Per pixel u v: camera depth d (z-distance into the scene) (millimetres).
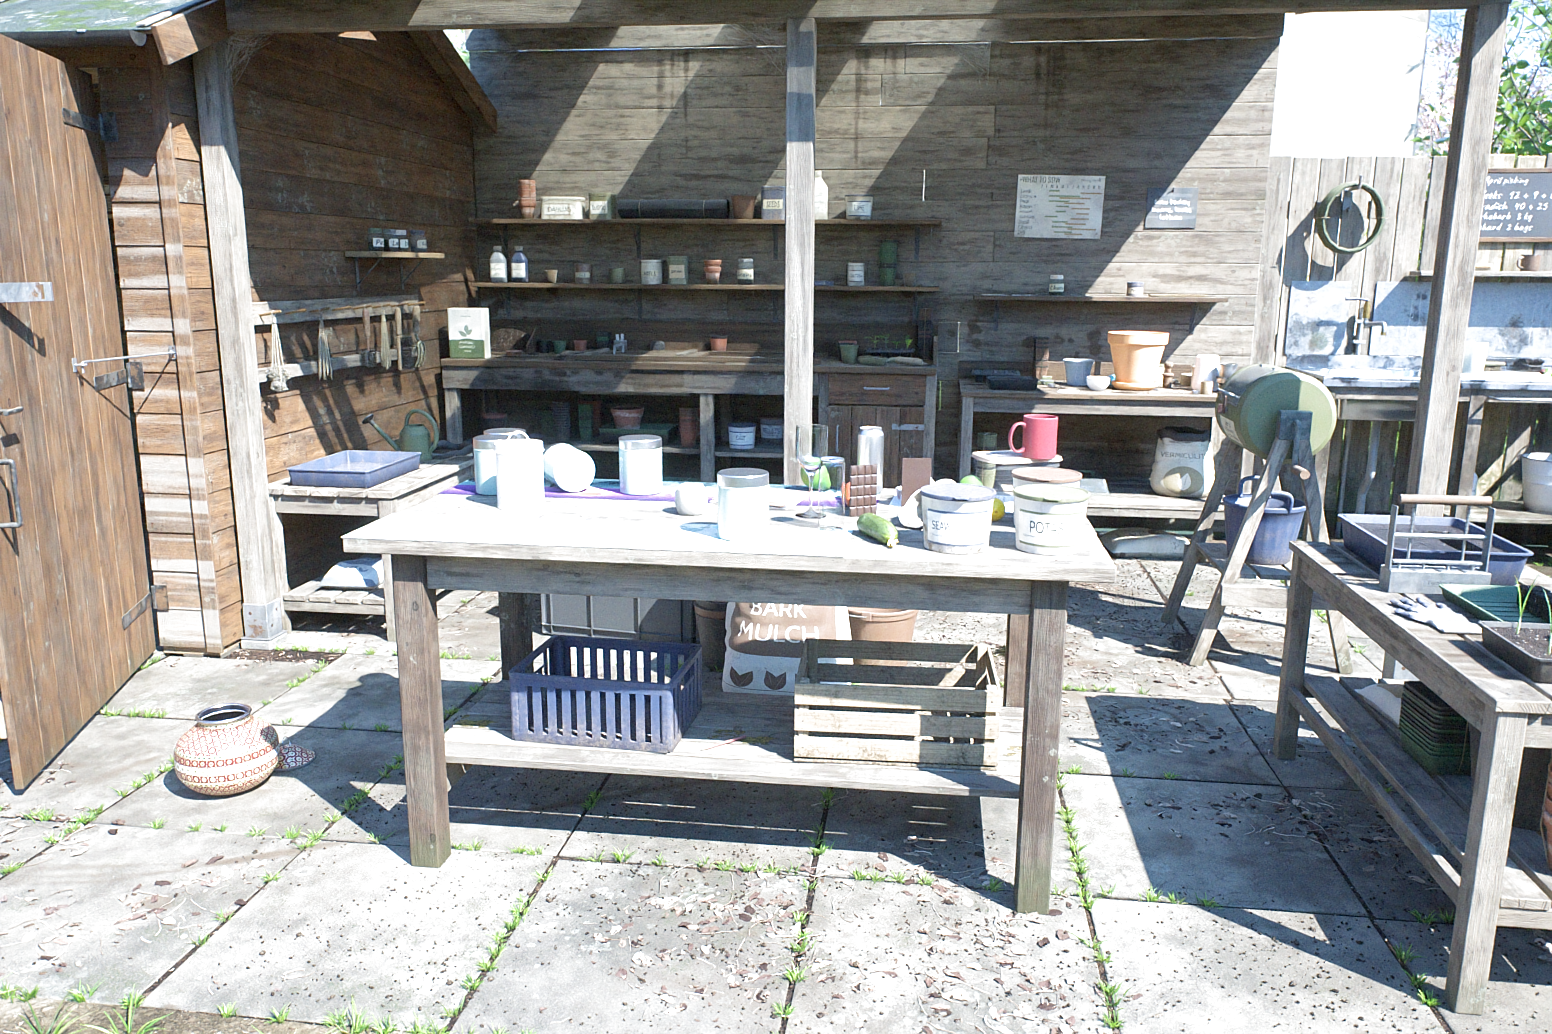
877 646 2900
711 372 5484
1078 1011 2144
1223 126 5543
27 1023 2044
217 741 2925
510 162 6025
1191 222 5644
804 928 2415
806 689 2601
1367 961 2306
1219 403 4194
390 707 3592
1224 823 2873
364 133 4924
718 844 2754
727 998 2173
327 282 4662
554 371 5583
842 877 2617
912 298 5901
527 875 2605
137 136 3691
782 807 2946
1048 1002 2165
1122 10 3362
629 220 5807
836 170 5821
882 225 5831
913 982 2227
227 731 2948
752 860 2681
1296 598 3159
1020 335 5870
